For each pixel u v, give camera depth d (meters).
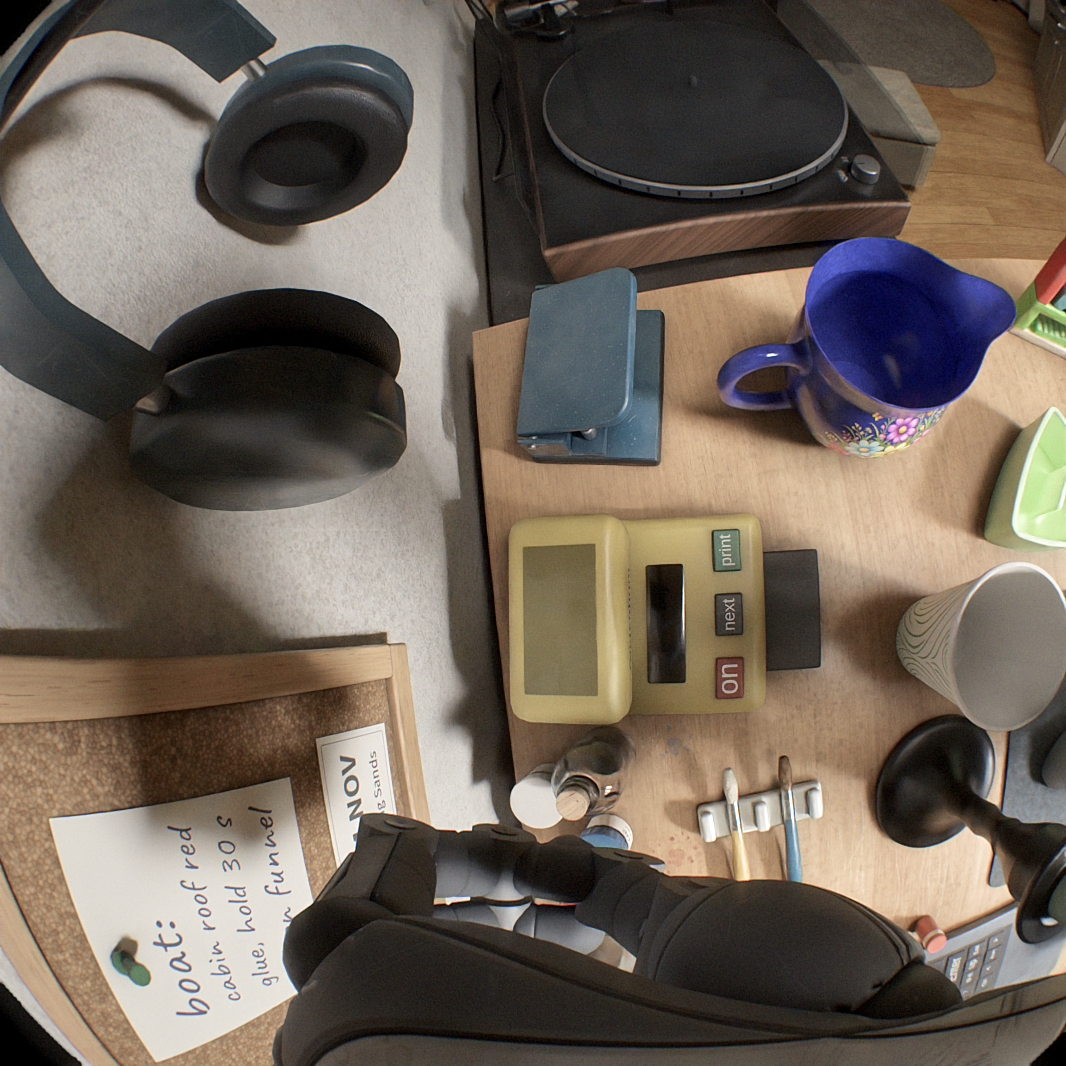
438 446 0.378
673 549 0.310
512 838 0.109
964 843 0.251
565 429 0.304
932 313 0.238
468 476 0.425
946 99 1.015
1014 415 0.287
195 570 0.160
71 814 0.080
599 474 0.359
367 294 0.302
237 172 0.146
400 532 0.309
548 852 0.108
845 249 0.224
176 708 0.124
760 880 0.060
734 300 0.353
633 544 0.317
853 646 0.301
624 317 0.290
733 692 0.286
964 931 0.224
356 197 0.177
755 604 0.294
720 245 0.414
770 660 0.303
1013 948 0.199
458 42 0.568
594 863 0.108
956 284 0.204
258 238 0.204
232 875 0.125
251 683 0.157
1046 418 0.242
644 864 0.101
